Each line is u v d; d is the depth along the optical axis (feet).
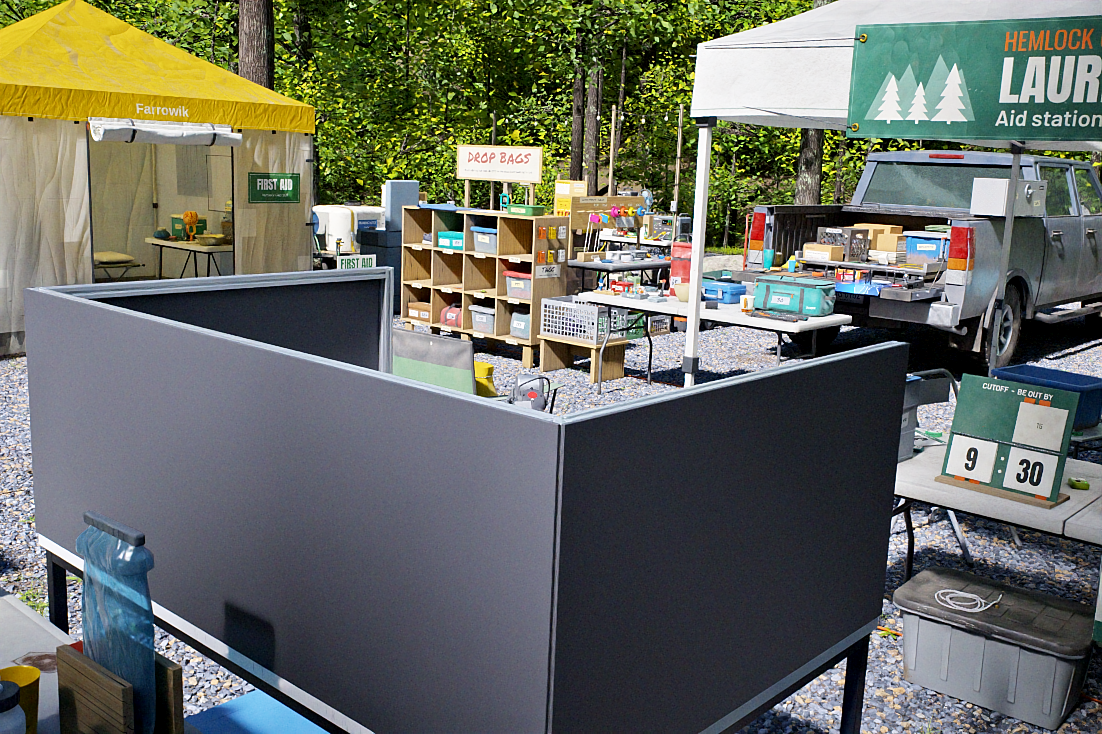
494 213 29.333
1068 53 9.251
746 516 5.598
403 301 32.136
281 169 32.638
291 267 33.433
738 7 72.655
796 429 5.864
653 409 4.817
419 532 5.030
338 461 5.394
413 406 4.956
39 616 7.177
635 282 45.822
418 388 4.928
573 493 4.476
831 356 6.227
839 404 6.211
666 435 4.927
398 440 5.057
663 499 4.990
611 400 25.506
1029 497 10.598
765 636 5.966
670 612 5.187
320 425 5.463
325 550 5.558
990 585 12.209
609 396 25.913
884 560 7.063
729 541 5.506
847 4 11.652
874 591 7.017
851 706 7.252
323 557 5.577
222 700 10.980
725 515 5.436
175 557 6.645
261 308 9.231
